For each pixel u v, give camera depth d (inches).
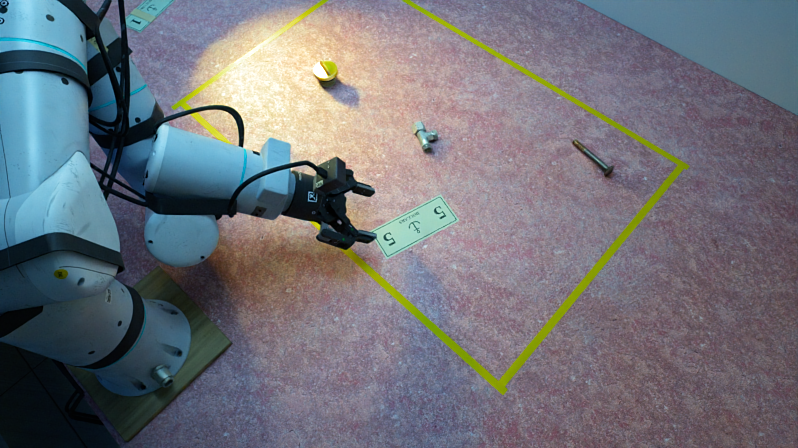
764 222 35.74
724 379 30.96
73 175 19.54
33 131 19.19
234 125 41.11
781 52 37.56
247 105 42.04
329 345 32.64
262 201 28.70
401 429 30.20
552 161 38.61
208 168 27.18
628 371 31.35
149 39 45.94
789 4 35.11
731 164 38.02
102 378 30.40
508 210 36.78
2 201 18.17
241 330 33.26
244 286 34.68
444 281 34.42
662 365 31.45
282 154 29.28
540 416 30.30
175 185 26.86
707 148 38.74
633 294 33.60
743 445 29.26
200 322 33.13
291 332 33.10
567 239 35.58
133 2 48.29
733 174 37.62
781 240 35.07
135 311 27.27
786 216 35.90
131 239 36.60
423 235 36.02
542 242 35.53
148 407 30.78
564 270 34.53
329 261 35.34
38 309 21.26
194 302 34.25
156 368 30.14
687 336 32.23
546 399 30.74
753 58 39.24
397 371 31.76
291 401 31.12
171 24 46.75
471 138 39.82
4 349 66.58
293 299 34.14
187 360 32.02
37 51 20.08
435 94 41.99
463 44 44.50
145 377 30.26
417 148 39.54
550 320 32.95
